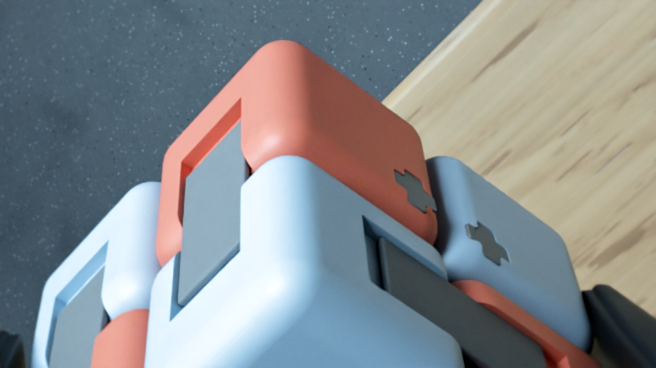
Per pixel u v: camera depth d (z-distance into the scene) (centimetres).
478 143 23.3
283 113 12.1
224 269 10.9
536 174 22.9
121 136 134.6
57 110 137.2
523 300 12.9
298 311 10.2
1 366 12.9
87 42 134.3
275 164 11.4
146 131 133.3
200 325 10.7
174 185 13.0
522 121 22.9
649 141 22.1
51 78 136.9
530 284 13.0
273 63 12.8
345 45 123.0
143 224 13.4
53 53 136.2
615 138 22.3
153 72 131.8
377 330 10.5
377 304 10.6
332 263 10.5
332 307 10.3
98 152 136.1
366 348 10.5
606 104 22.3
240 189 11.7
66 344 13.1
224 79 128.8
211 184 12.4
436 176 13.7
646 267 22.5
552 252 14.0
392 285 11.1
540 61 22.6
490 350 11.5
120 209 13.9
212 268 11.3
